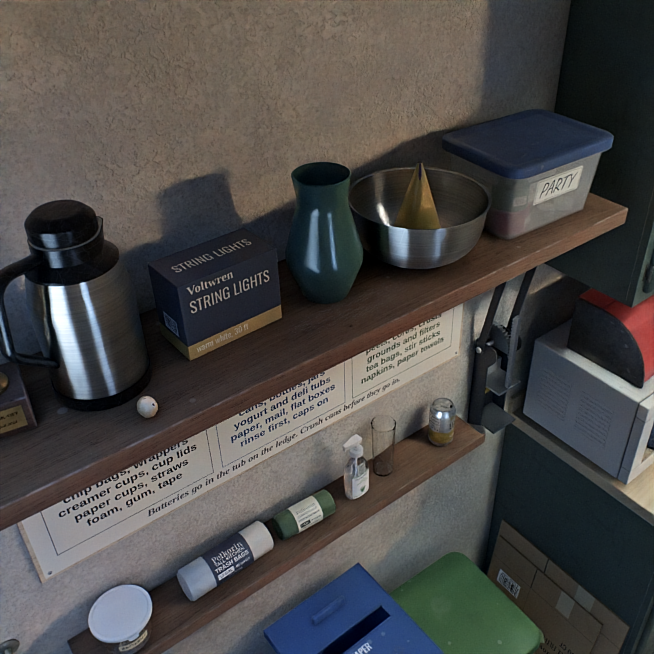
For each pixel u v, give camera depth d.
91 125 0.972
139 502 1.335
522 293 1.805
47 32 0.886
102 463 0.891
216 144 1.109
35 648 1.343
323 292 1.151
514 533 2.343
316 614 1.767
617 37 1.440
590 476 1.966
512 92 1.507
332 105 1.219
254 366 1.042
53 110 0.932
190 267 1.023
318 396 1.533
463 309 1.742
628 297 1.649
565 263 1.764
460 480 2.162
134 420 0.946
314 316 1.148
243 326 1.095
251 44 1.071
